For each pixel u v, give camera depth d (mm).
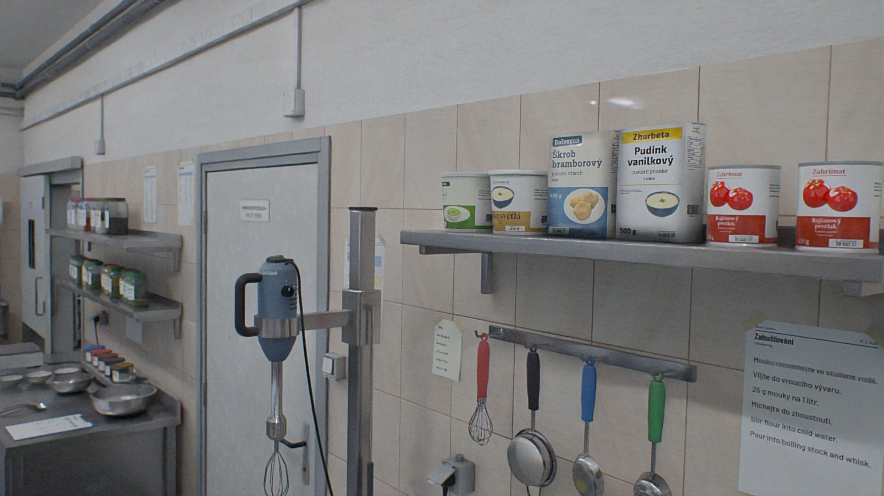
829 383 1034
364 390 1738
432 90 1754
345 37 2066
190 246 3080
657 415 1180
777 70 1086
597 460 1370
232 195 2725
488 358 1519
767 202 956
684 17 1212
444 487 1627
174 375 3275
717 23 1165
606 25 1339
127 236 3441
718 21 1163
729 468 1159
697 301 1198
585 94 1377
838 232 863
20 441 2752
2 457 2762
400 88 1858
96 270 4368
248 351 2636
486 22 1597
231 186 2731
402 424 1872
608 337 1345
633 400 1303
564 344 1415
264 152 2464
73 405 3261
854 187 855
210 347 2931
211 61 2867
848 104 1008
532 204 1291
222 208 2804
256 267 2568
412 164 1817
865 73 990
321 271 2169
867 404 994
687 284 1213
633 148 1115
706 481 1191
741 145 1133
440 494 1752
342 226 2090
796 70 1063
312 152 2215
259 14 2423
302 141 2248
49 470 2829
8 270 6320
